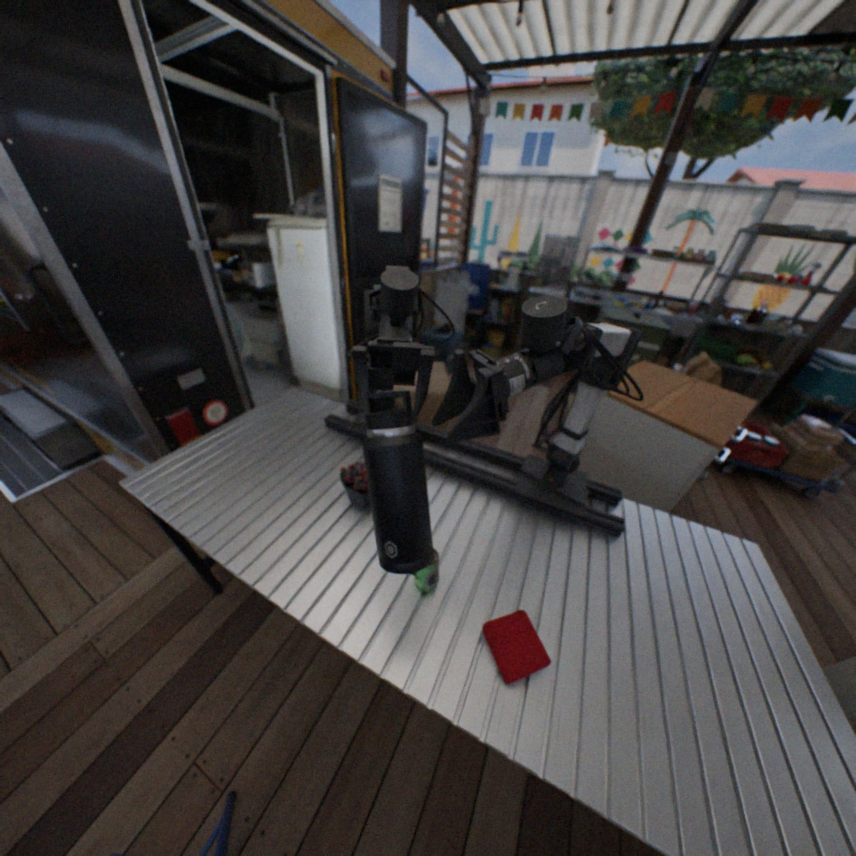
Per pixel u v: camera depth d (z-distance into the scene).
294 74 1.771
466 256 3.868
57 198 0.758
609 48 2.380
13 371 2.172
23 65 0.634
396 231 2.071
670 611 0.605
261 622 1.168
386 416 0.395
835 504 1.915
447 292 3.133
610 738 0.437
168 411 1.222
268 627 1.154
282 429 1.074
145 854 0.676
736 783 0.396
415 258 2.376
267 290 2.428
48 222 0.758
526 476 0.877
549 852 0.725
